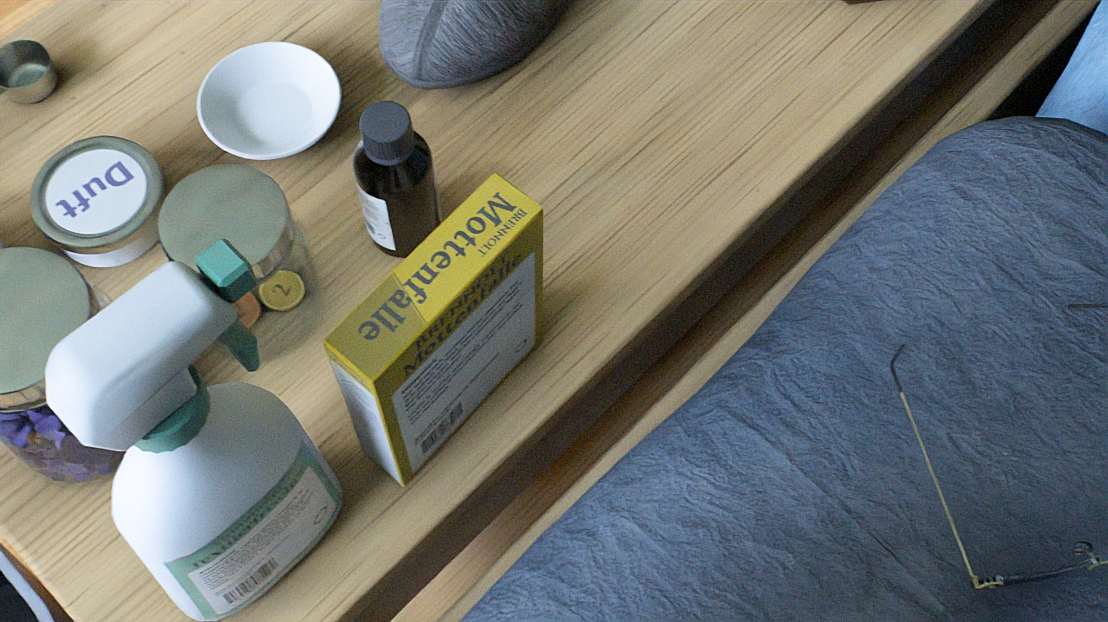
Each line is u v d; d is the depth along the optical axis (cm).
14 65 75.1
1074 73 78.9
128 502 50.1
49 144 73.2
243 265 43.3
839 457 59.3
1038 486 58.8
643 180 73.0
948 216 65.4
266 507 54.3
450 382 59.9
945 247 64.5
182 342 42.5
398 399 55.5
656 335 81.9
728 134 74.6
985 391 61.0
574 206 72.1
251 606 61.3
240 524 53.4
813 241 108.7
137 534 50.7
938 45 78.5
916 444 59.7
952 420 60.3
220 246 43.6
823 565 57.0
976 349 62.0
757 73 76.7
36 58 75.3
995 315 63.0
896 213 66.4
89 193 68.4
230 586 57.3
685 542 57.2
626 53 77.2
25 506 63.3
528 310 62.9
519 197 55.9
